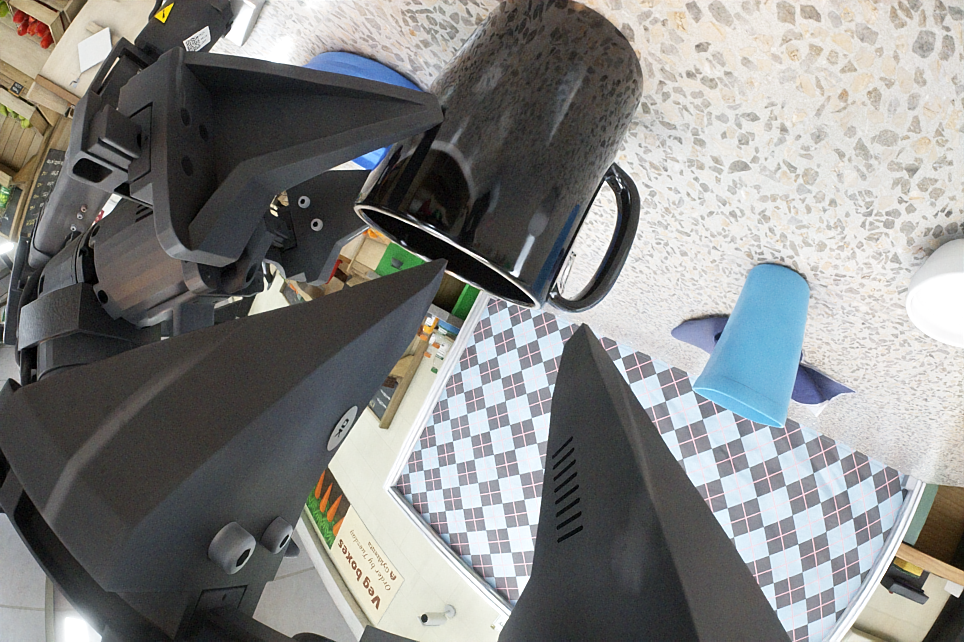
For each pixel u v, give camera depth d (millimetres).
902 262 96
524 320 1040
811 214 128
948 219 56
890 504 341
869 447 369
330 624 1667
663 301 392
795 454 529
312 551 2103
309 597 1813
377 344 54
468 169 94
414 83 211
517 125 96
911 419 193
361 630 1595
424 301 70
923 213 67
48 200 116
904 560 301
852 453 445
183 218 56
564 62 97
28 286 64
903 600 346
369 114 90
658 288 362
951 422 129
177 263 91
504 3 109
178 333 100
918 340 120
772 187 133
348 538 2017
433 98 96
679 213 210
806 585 399
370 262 2235
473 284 174
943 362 106
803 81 74
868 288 133
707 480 626
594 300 151
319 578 2004
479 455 974
